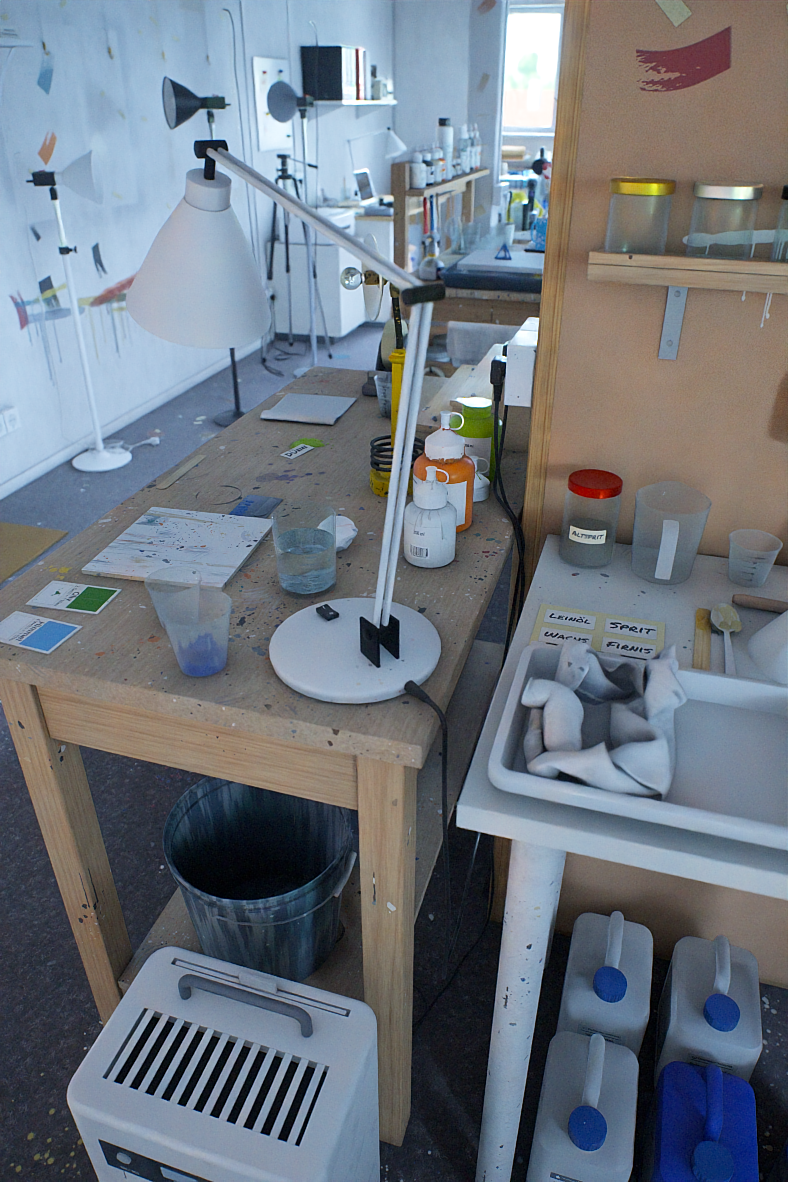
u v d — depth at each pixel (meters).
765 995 1.522
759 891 0.689
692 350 1.034
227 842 1.418
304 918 1.217
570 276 1.034
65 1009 1.496
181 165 4.273
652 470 1.123
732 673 0.906
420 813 1.621
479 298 2.881
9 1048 1.431
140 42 3.793
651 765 0.727
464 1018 1.487
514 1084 1.018
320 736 0.843
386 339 1.748
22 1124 1.322
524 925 0.863
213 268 0.897
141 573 1.086
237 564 1.108
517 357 1.108
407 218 2.832
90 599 1.040
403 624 0.957
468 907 1.694
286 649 0.918
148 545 1.154
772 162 0.912
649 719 0.784
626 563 1.127
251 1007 0.997
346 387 1.801
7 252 3.229
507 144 7.064
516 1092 1.030
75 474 3.627
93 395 3.598
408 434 0.741
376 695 0.858
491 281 2.848
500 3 3.342
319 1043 0.959
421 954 1.600
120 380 4.067
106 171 3.716
